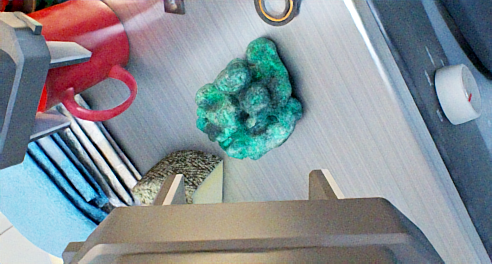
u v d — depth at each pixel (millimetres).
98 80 407
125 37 412
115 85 460
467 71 371
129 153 508
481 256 347
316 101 343
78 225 457
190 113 423
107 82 464
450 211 332
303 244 123
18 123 300
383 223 129
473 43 490
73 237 478
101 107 491
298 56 332
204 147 436
